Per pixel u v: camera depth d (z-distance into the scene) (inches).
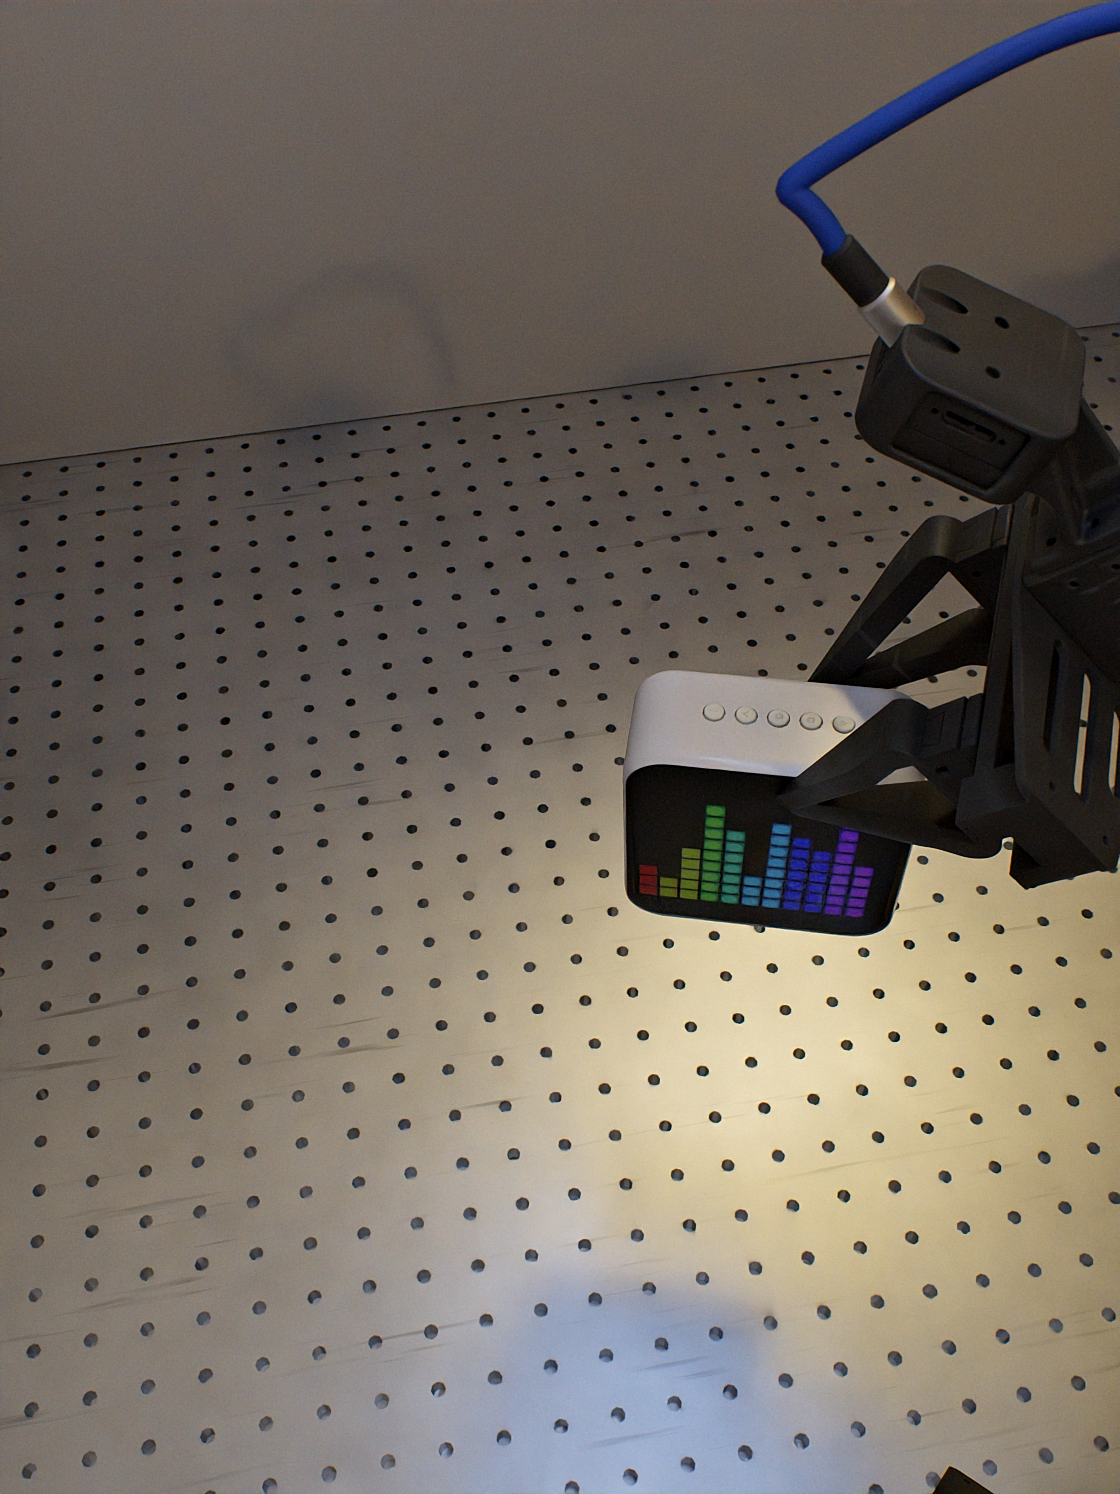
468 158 34.93
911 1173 27.07
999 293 14.00
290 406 39.73
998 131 37.05
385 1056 28.63
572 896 30.87
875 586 18.51
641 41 33.43
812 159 12.58
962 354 13.30
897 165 37.29
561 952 30.04
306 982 29.66
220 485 38.93
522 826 32.00
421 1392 24.78
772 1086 28.17
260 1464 24.11
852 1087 28.14
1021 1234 26.35
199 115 32.88
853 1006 29.21
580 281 38.28
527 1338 25.31
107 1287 25.91
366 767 33.04
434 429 40.27
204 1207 26.88
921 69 35.29
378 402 40.18
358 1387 24.84
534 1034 28.89
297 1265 26.12
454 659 35.03
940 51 35.01
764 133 35.87
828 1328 25.37
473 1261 26.15
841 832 18.93
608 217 36.92
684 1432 24.35
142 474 39.23
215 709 34.14
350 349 38.63
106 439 39.46
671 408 40.74
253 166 34.08
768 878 20.11
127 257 35.32
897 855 19.16
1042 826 14.19
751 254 38.61
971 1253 26.15
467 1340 25.30
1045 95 36.49
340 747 33.40
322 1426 24.46
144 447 39.93
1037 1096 27.99
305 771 32.99
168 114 32.73
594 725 33.74
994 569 17.21
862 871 19.60
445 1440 24.31
